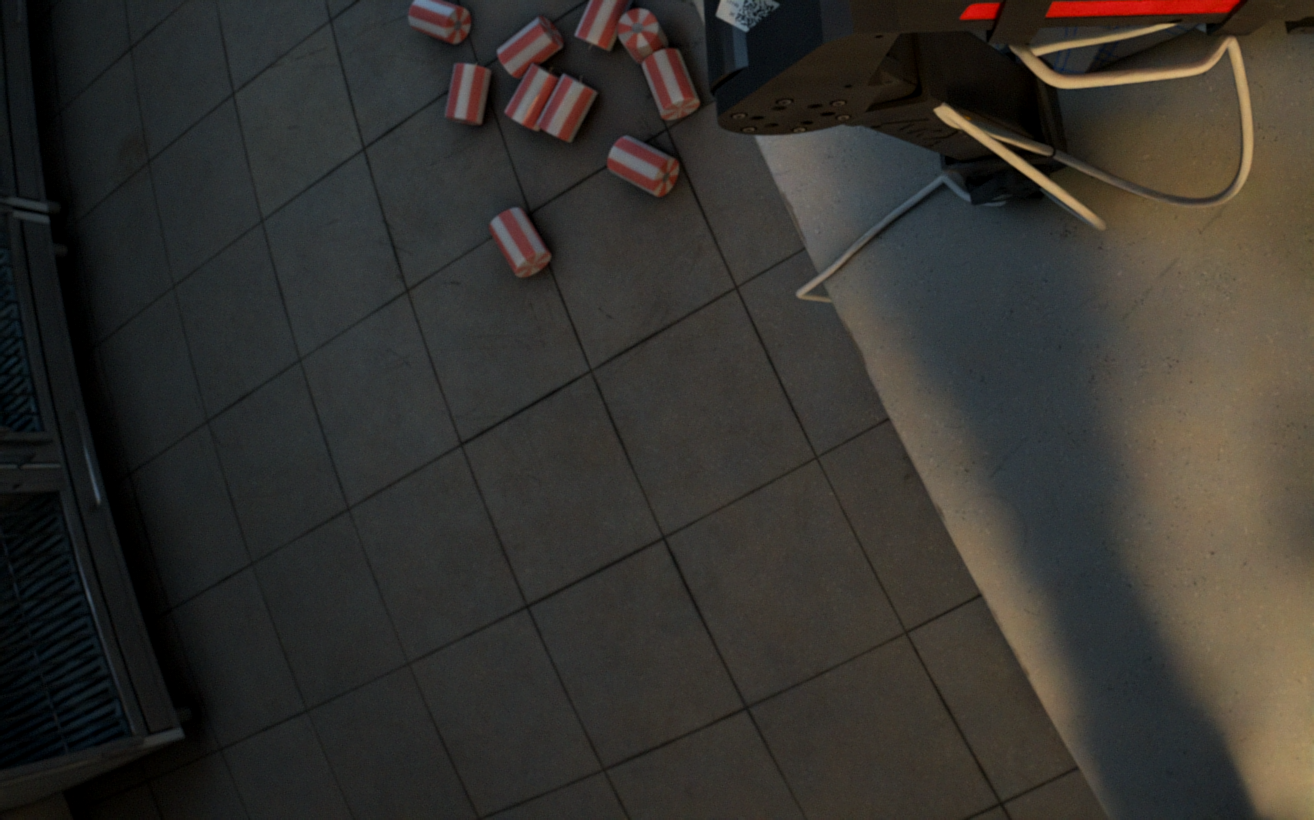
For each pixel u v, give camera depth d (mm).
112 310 1813
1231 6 403
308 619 1605
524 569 1590
